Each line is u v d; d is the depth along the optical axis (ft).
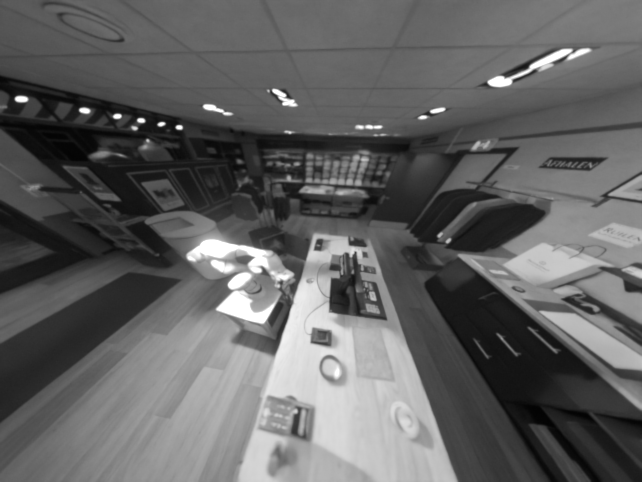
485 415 3.554
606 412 2.395
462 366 4.385
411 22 2.062
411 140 14.167
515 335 3.557
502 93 4.049
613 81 3.258
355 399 1.943
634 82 3.261
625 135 3.492
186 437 3.121
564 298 3.630
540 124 5.041
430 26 2.110
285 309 5.334
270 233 6.865
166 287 6.427
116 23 2.246
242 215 8.067
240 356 4.389
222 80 4.010
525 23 2.002
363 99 4.906
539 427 3.111
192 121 11.386
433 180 9.420
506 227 4.868
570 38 2.206
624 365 2.500
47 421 3.232
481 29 2.122
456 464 2.965
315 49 2.669
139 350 4.423
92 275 6.893
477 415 3.548
